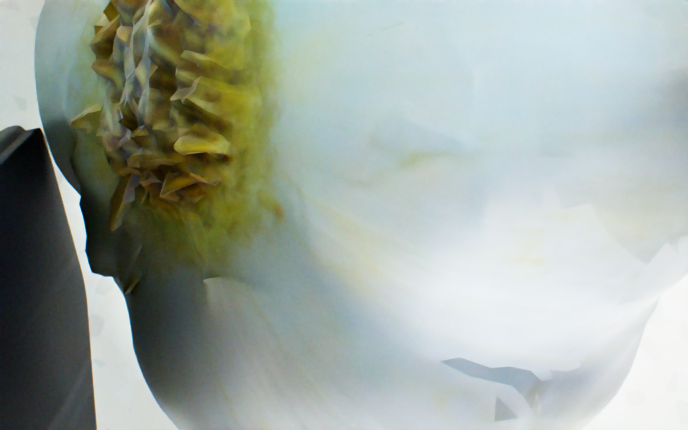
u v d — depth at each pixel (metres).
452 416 0.085
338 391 0.085
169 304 0.092
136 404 0.135
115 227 0.095
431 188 0.078
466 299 0.081
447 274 0.080
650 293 0.084
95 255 0.100
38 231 0.100
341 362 0.084
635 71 0.079
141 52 0.090
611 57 0.079
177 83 0.087
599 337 0.086
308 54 0.082
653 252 0.082
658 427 0.128
